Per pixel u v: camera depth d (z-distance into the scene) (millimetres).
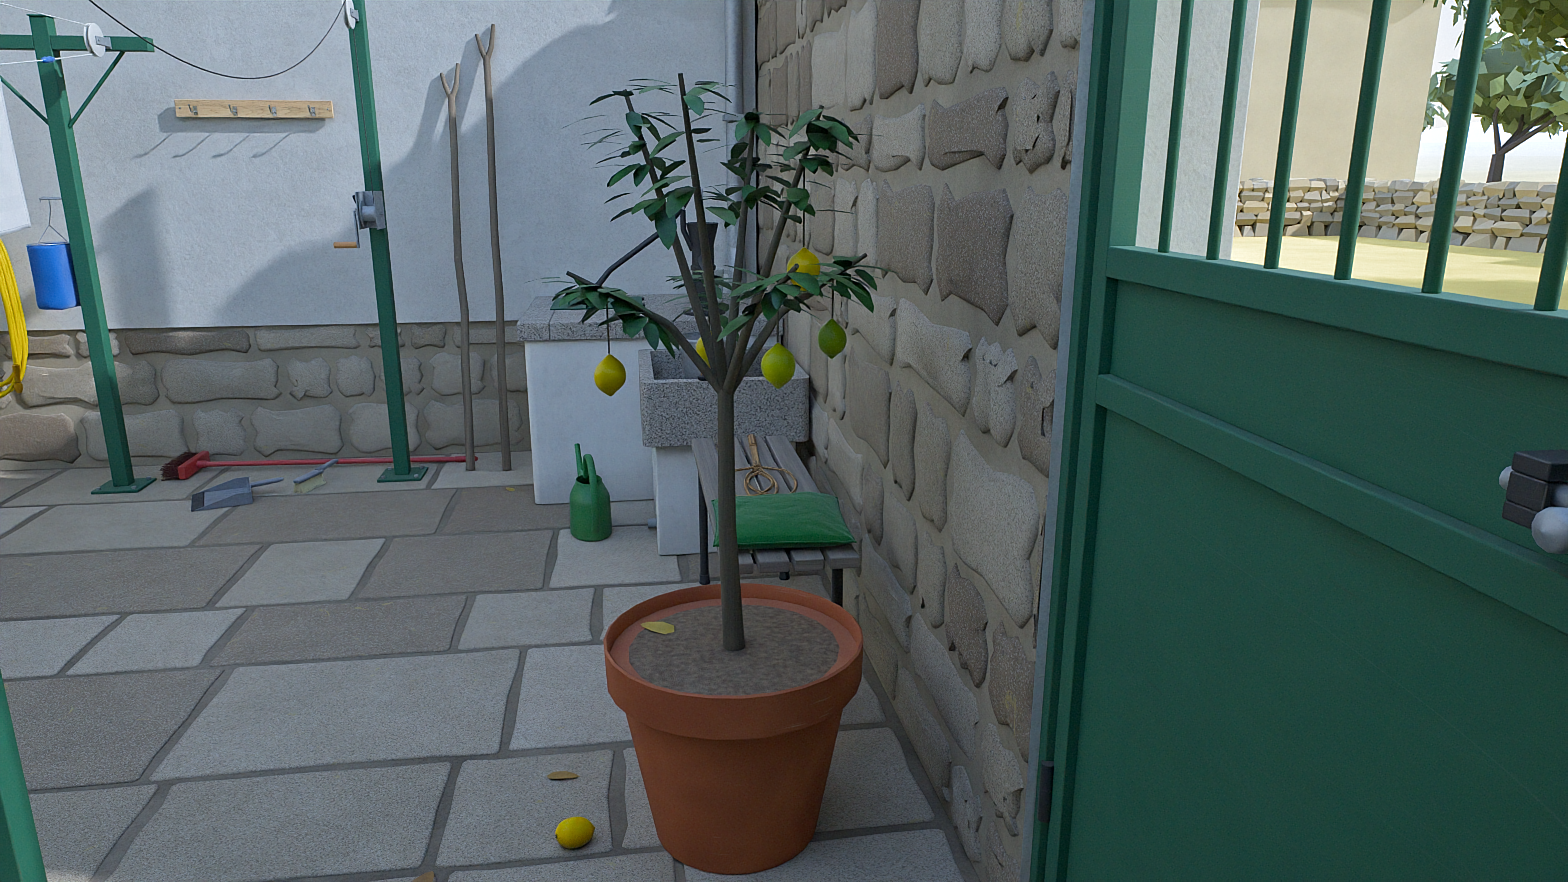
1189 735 1210
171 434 4592
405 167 4444
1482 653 783
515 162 4505
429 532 3748
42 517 3910
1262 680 1063
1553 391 714
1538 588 711
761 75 4469
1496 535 766
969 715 1928
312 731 2419
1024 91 1535
